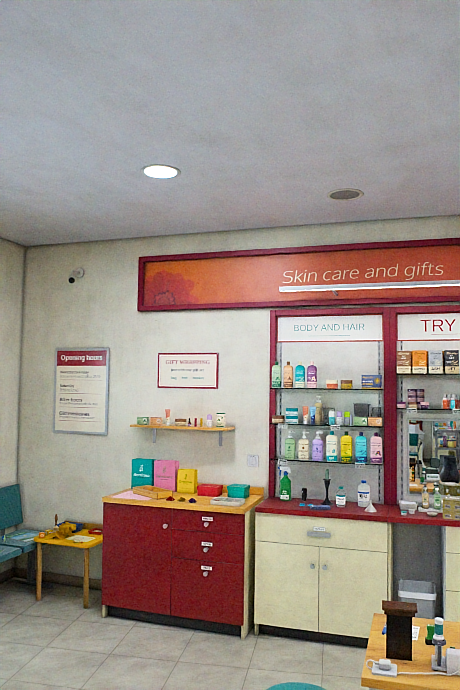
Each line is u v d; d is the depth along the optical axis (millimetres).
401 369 3980
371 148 3012
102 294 4996
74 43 2094
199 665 3499
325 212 4148
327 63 2214
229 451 4538
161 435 4727
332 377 4312
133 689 3196
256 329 4545
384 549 3715
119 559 4184
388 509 3933
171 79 2351
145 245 4903
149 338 4825
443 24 1945
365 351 4251
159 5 1877
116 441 4849
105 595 4197
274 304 4464
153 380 4785
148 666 3473
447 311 4060
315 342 4371
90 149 3072
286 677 3361
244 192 3744
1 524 4781
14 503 4980
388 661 1957
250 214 4225
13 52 2149
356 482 4200
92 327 5002
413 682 1873
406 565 4061
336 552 3807
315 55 2161
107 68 2268
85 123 2760
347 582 3770
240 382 4553
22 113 2653
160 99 2521
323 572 3823
